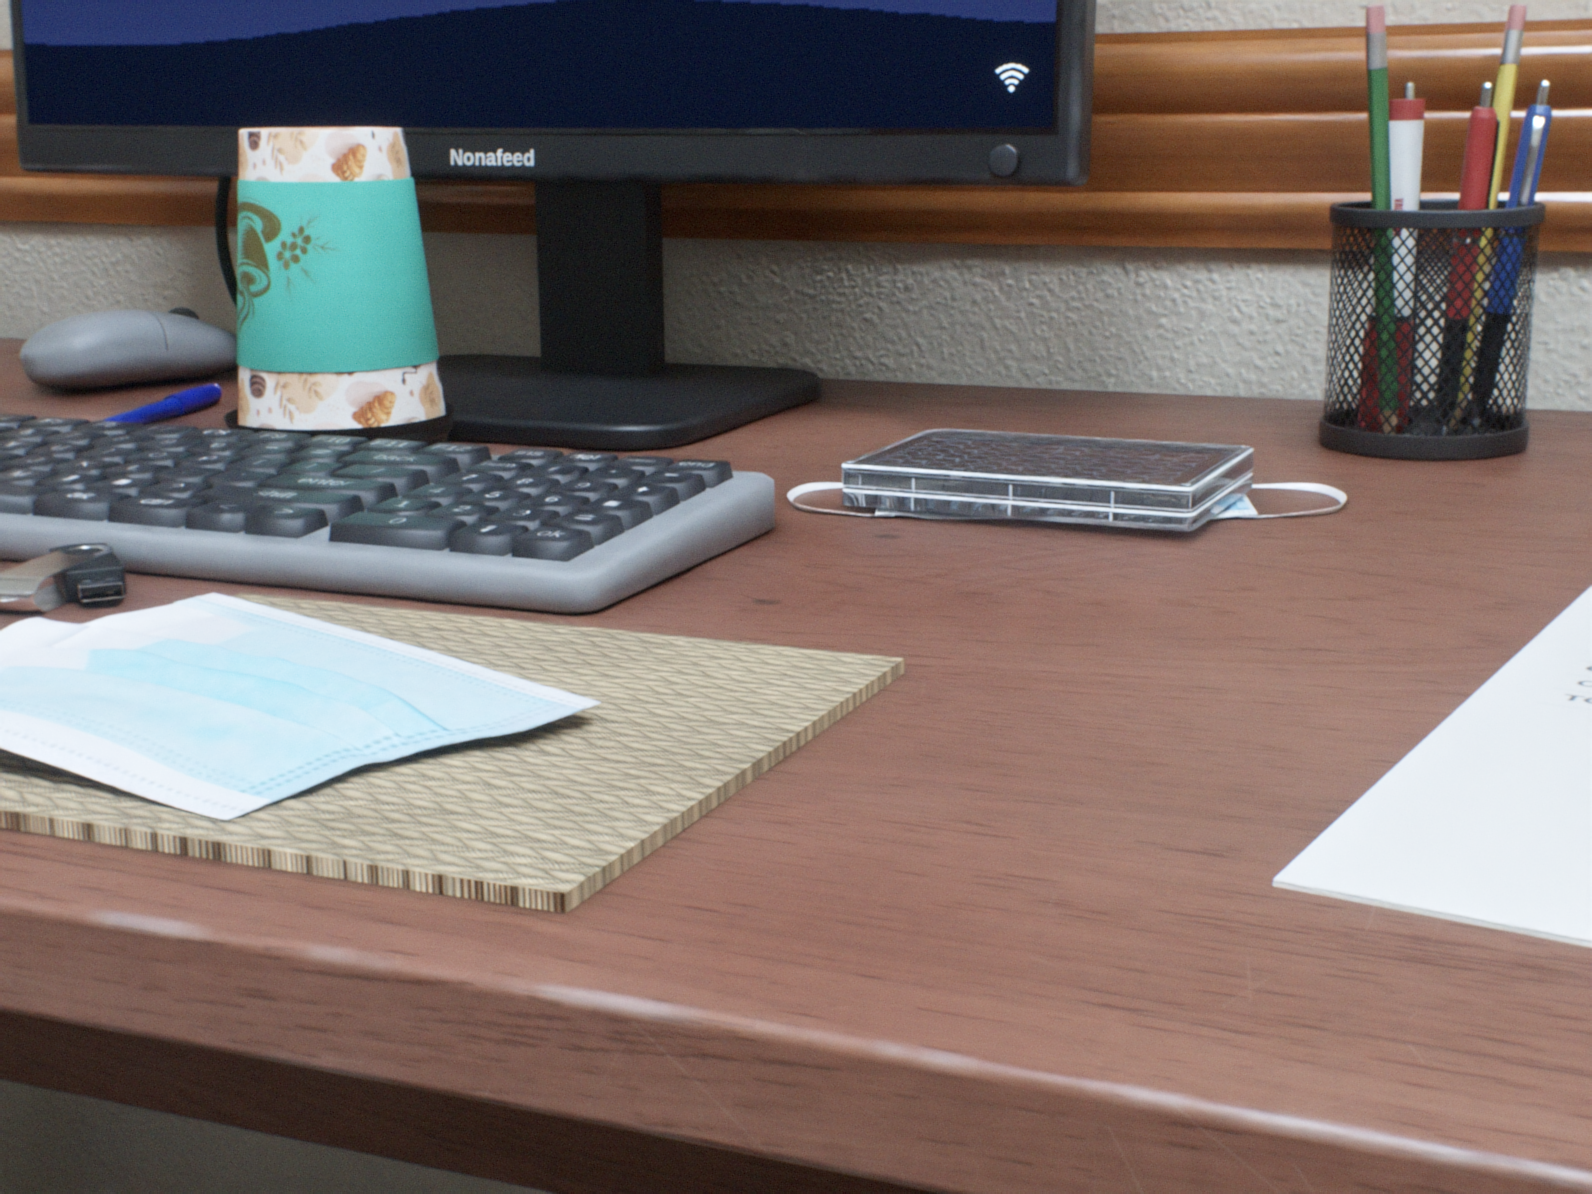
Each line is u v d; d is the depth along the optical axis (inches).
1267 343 40.45
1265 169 39.05
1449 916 15.33
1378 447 33.48
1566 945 14.88
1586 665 21.62
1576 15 37.18
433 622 23.43
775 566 26.66
